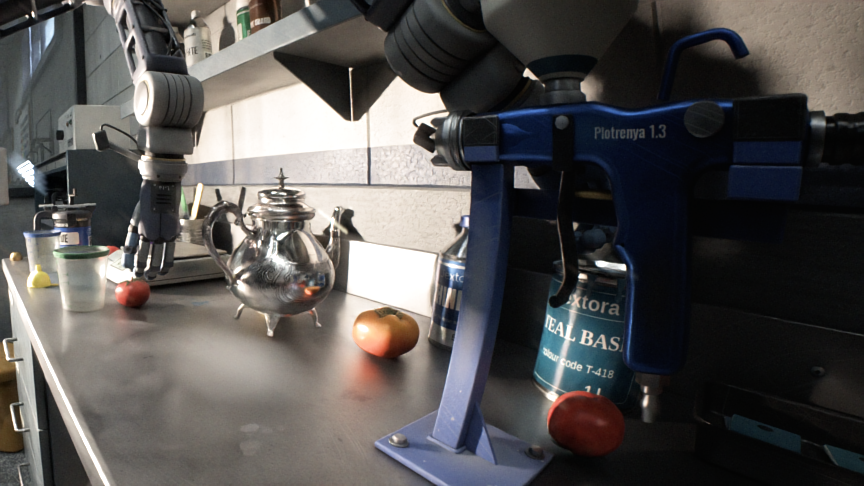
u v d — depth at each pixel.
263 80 0.784
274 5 0.677
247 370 0.425
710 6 0.146
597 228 0.205
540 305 0.357
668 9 0.181
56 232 0.987
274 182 0.906
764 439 0.106
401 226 0.589
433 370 0.365
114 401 0.380
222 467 0.271
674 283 0.100
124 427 0.335
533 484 0.179
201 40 0.885
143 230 0.533
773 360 0.124
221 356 0.468
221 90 0.892
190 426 0.329
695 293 0.195
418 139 0.321
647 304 0.113
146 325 0.595
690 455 0.138
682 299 0.097
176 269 0.812
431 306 0.521
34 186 2.155
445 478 0.206
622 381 0.204
